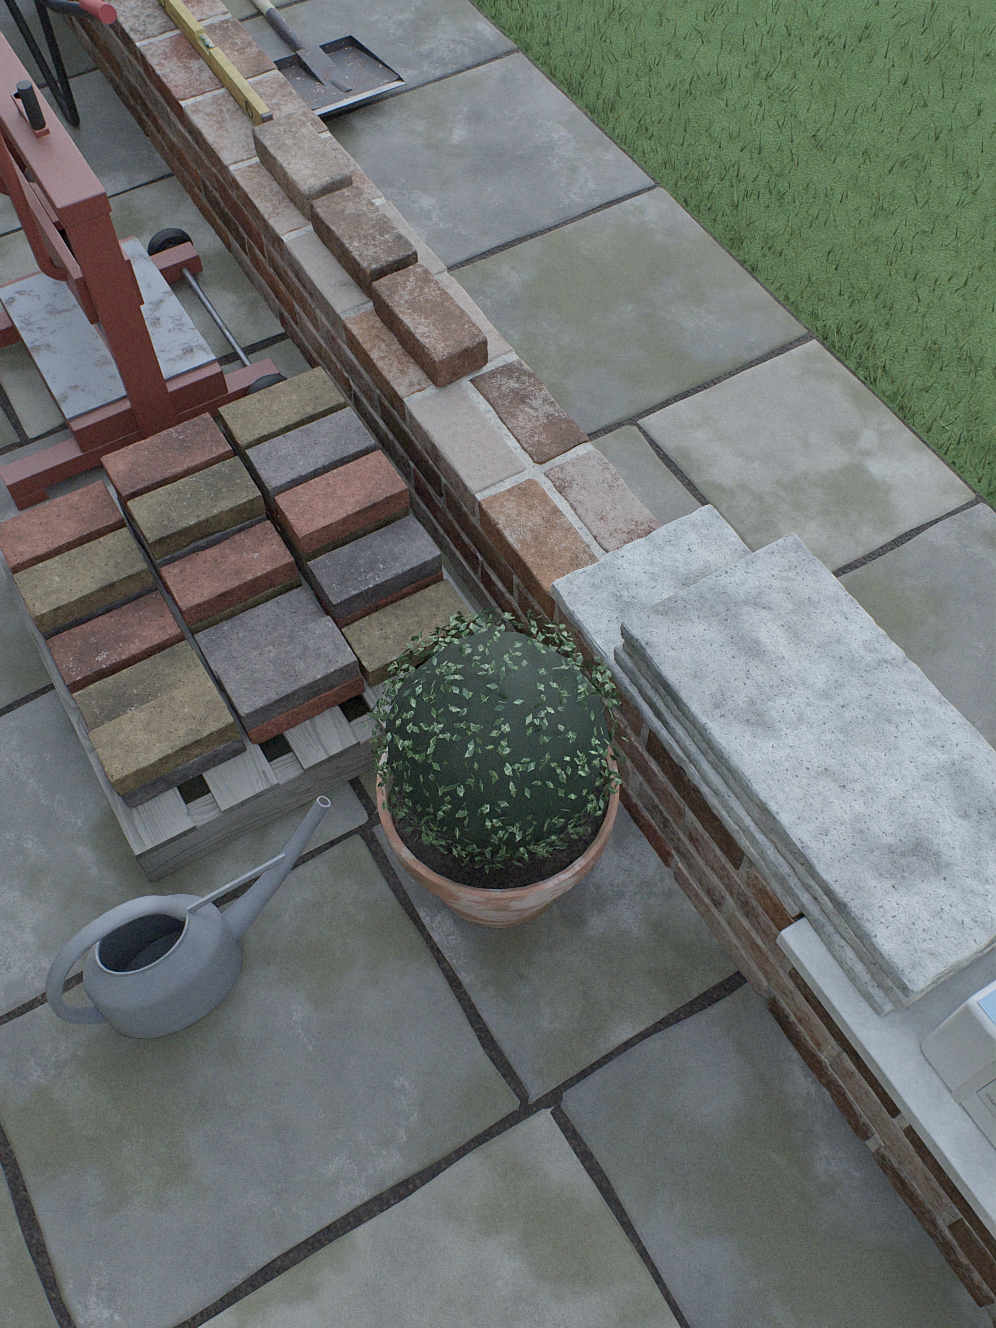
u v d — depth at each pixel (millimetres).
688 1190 1700
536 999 1840
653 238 2726
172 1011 1748
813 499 2336
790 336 2564
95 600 1990
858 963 1487
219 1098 1769
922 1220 1661
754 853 1603
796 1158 1720
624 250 2707
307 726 1952
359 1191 1702
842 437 2418
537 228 2749
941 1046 1403
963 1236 1561
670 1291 1638
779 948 1678
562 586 1827
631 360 2531
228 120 2476
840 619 1666
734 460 2389
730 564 1845
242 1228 1678
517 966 1867
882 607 2206
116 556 2007
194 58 2587
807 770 1546
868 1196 1694
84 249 1960
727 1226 1675
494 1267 1651
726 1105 1758
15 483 2278
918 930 1436
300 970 1866
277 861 1768
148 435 2325
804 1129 1740
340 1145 1734
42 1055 1803
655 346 2552
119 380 2309
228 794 1890
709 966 1864
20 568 2012
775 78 3005
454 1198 1696
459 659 1524
